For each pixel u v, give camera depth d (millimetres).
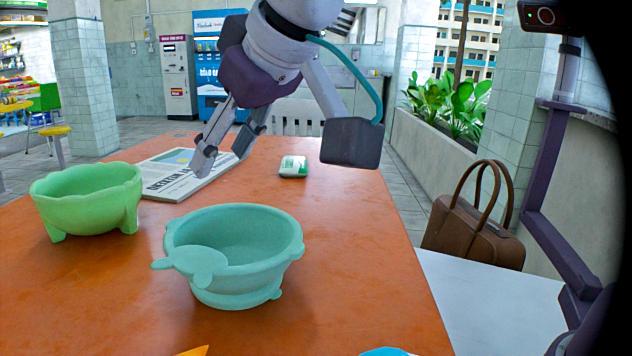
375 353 64
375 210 466
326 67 5312
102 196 336
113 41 5729
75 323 249
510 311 429
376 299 286
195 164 251
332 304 280
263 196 511
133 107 6246
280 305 278
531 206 423
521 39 1185
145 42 5646
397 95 3895
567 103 351
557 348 190
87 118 3253
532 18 312
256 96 184
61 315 256
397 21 4816
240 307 267
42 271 312
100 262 333
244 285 243
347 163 145
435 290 480
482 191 1534
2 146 4100
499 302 448
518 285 484
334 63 5272
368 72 4971
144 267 327
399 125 3668
